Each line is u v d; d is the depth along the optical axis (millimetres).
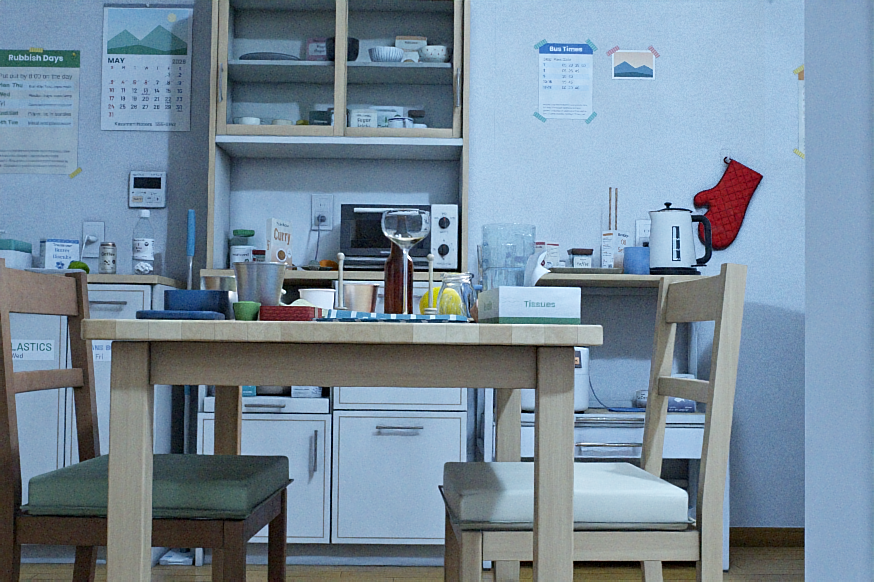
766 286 3748
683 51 3775
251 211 3711
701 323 3739
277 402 3289
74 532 1757
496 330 1475
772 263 3751
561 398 1508
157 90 3735
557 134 3757
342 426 3288
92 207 3720
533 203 3746
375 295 2270
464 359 1523
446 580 2044
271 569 2115
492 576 3196
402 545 3336
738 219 3726
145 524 1503
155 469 1886
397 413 3292
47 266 3557
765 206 3759
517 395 2286
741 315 1705
